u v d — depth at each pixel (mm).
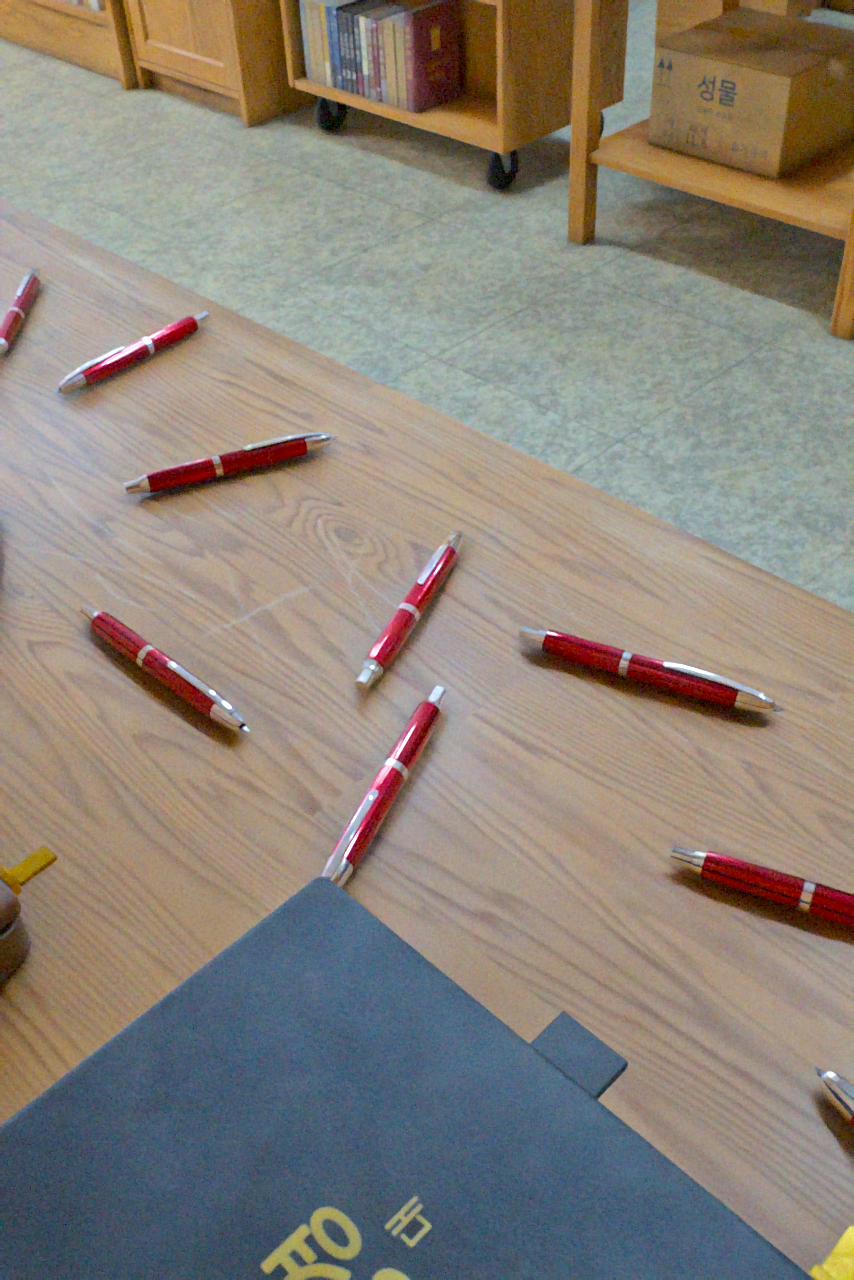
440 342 2481
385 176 3114
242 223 2944
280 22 3325
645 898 529
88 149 3339
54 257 1022
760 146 2487
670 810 564
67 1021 497
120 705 629
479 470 769
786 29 2566
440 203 2978
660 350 2420
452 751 596
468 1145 388
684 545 705
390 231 2875
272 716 619
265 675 641
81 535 737
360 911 455
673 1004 491
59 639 669
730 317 2505
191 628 671
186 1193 381
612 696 619
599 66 2543
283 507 749
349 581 695
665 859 543
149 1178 385
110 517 750
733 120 2501
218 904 536
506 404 2299
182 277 2746
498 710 615
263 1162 387
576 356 2417
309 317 2583
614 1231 367
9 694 639
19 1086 477
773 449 2153
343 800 576
